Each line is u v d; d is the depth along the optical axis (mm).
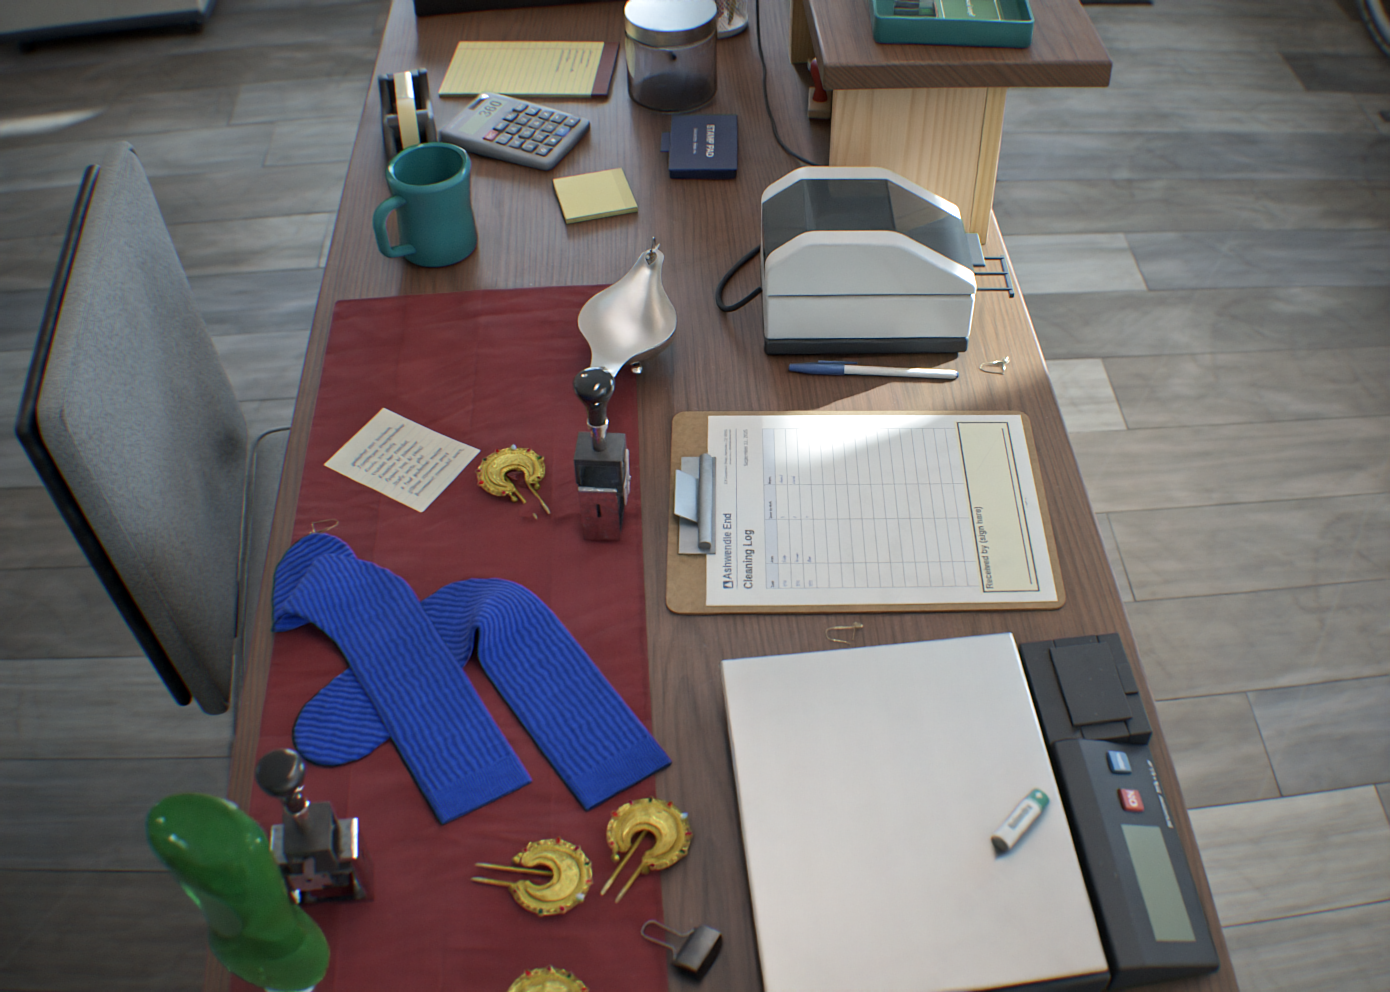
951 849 947
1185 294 2664
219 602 1393
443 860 974
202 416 1459
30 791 1812
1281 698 2011
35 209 2776
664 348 1315
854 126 1382
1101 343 2554
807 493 1235
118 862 1748
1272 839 1844
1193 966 910
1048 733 1034
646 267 1386
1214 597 2144
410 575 1159
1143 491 2298
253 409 2367
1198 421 2418
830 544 1195
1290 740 1959
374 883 954
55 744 1870
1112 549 2209
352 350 1353
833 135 1388
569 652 1106
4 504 2188
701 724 1070
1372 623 2112
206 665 1330
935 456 1272
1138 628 2099
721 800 1023
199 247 2685
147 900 1712
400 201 1382
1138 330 2584
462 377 1329
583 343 1368
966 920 909
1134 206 2860
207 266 2643
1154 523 2249
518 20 1820
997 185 2891
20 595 2057
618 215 1517
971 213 1471
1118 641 1096
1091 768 1005
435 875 966
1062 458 1280
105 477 1147
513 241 1480
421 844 984
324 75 3150
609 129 1635
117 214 1288
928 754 1001
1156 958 901
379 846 980
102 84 3136
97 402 1150
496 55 1744
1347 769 1923
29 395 1115
